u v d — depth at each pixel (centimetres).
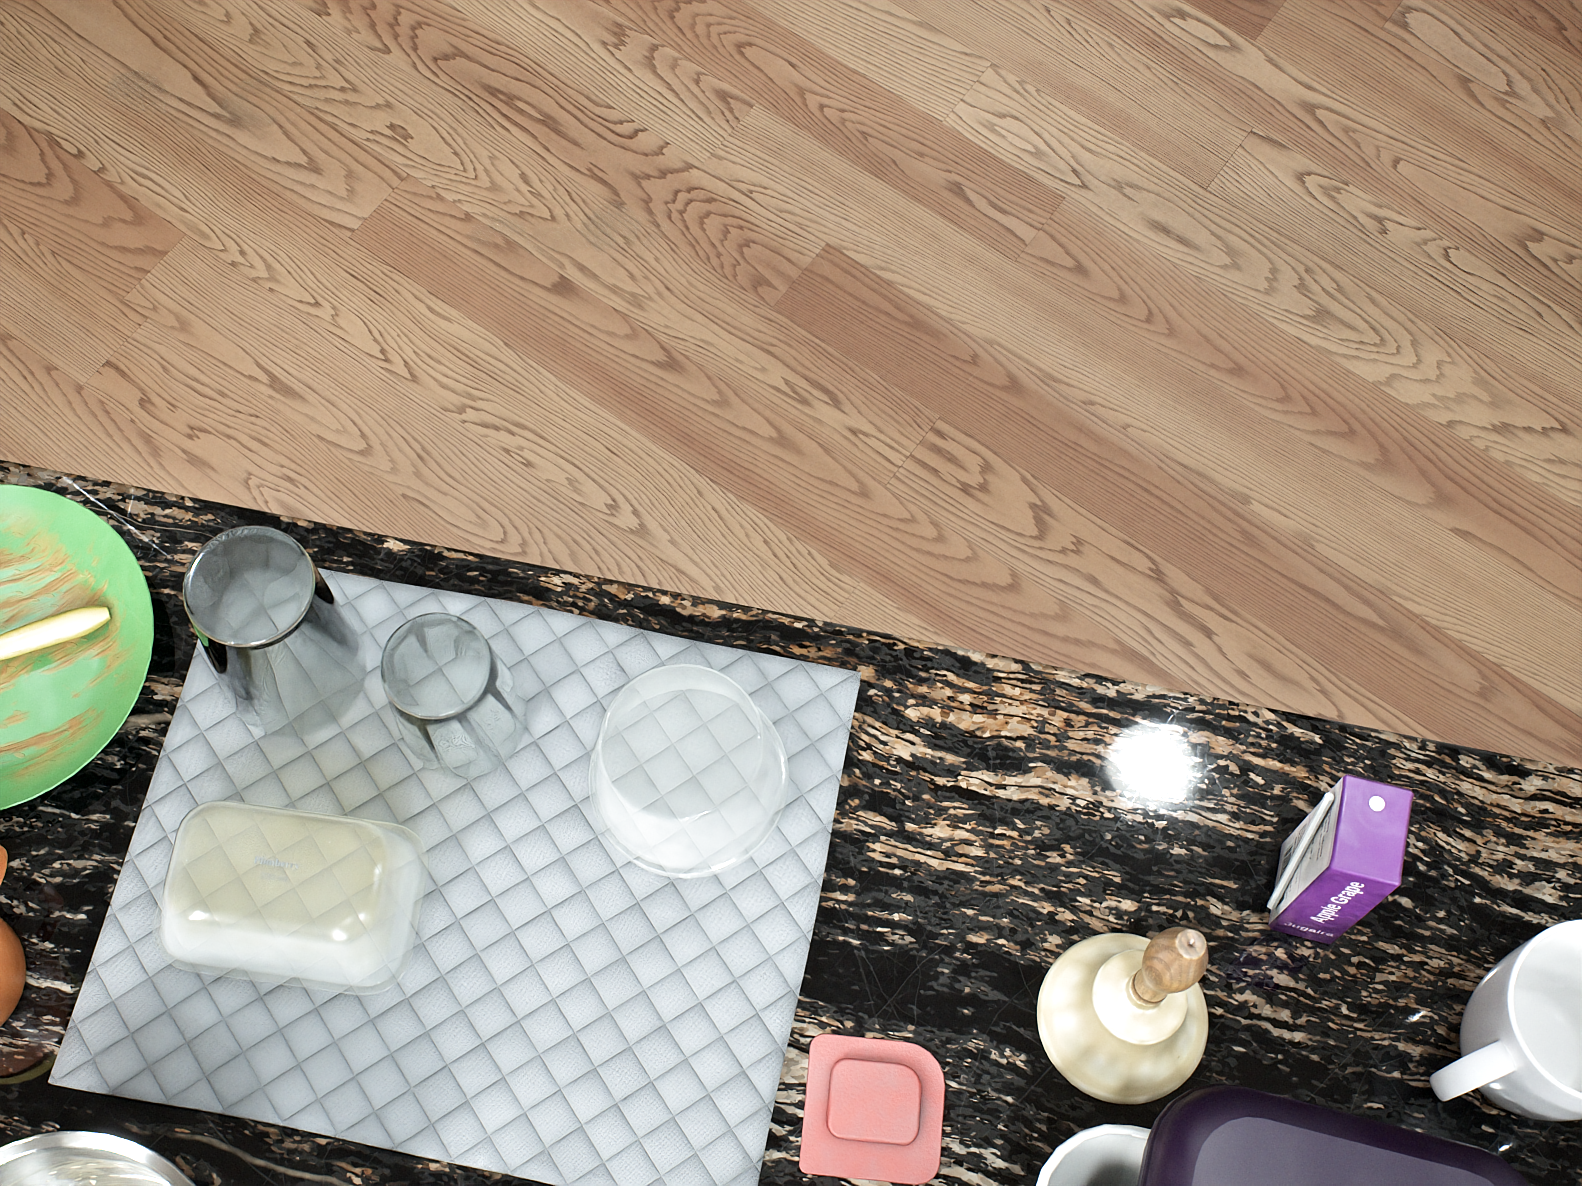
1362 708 204.9
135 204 225.0
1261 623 208.2
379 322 219.9
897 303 221.7
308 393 216.6
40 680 107.2
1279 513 212.9
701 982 101.2
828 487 213.3
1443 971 102.8
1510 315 222.2
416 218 224.9
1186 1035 99.4
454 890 103.1
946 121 230.6
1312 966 102.8
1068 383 218.3
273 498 211.9
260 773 105.0
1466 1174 81.3
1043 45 234.8
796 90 231.9
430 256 223.1
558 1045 100.1
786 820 104.3
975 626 207.6
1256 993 102.2
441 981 101.3
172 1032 99.8
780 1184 98.4
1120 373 218.8
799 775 105.2
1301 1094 100.4
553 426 215.5
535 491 212.6
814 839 104.0
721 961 101.5
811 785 105.0
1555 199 227.9
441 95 231.0
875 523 211.8
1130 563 210.5
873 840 104.9
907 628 207.5
